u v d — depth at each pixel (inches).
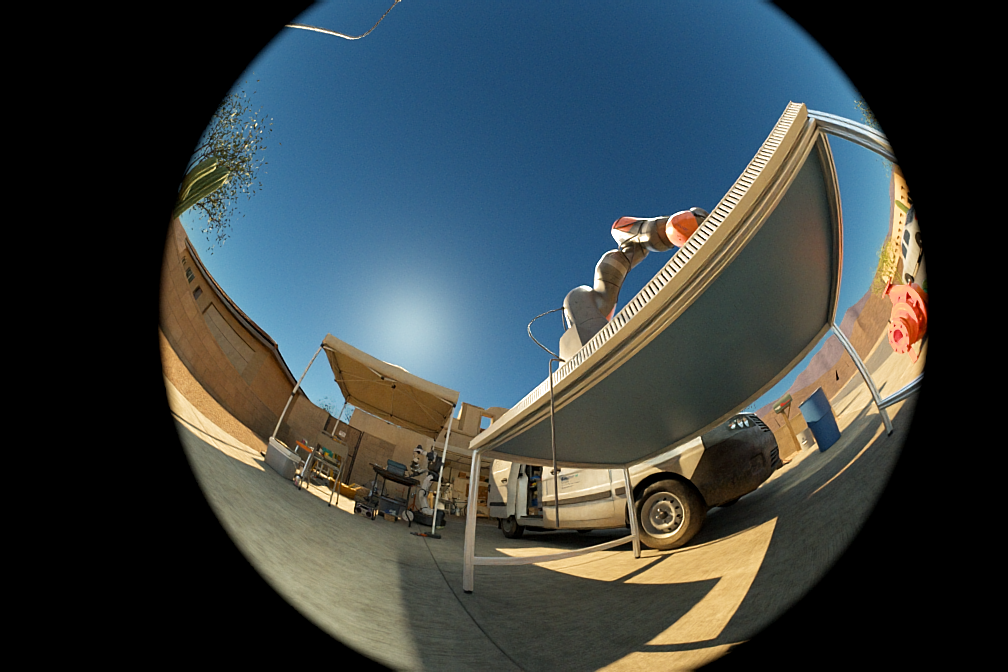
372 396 151.29
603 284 36.86
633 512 45.32
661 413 32.64
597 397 27.03
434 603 9.48
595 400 27.54
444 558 33.62
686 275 14.59
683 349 21.64
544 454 44.26
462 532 93.38
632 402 28.70
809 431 54.38
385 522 55.31
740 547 13.47
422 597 10.05
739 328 20.00
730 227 11.81
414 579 15.21
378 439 171.55
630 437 39.54
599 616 9.15
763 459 31.43
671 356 22.29
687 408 32.82
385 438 334.64
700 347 21.64
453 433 229.25
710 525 38.85
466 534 26.26
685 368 24.13
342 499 58.70
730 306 17.82
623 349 18.84
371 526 39.14
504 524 106.23
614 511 55.36
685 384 26.81
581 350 21.77
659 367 23.49
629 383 25.26
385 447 170.61
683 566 18.11
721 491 32.40
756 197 10.26
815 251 12.34
